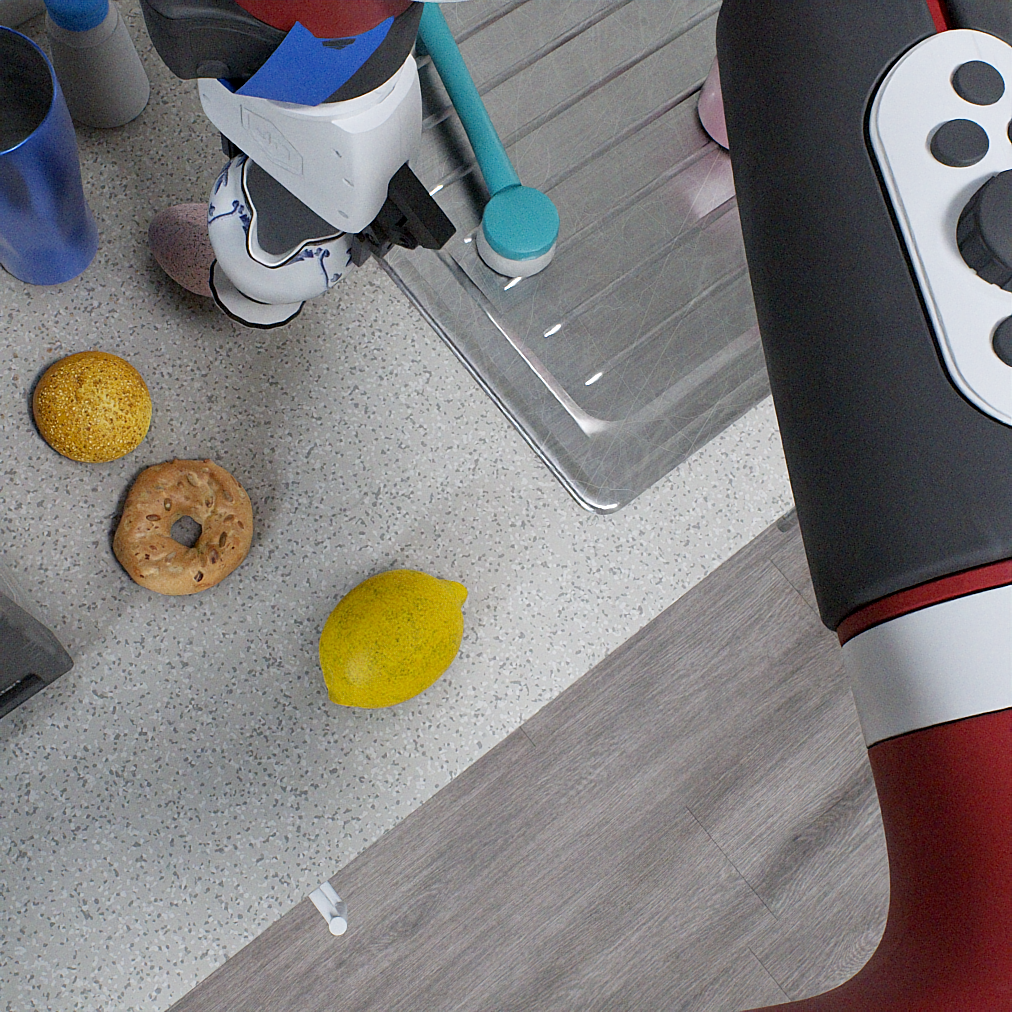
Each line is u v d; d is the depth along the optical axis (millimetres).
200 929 738
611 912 1639
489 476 836
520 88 929
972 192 289
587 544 829
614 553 829
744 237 343
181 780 760
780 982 1636
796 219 313
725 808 1693
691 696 1732
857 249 297
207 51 458
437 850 1639
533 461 842
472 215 895
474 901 1626
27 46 701
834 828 1700
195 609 791
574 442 846
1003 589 265
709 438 857
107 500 805
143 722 768
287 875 751
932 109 296
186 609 790
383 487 826
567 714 1708
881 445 285
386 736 780
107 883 740
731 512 846
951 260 285
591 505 834
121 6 910
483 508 829
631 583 825
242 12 434
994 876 255
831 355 299
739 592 1782
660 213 911
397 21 443
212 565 773
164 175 875
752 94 334
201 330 845
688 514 842
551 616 813
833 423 296
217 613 792
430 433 840
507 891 1634
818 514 303
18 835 742
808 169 311
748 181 335
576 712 1710
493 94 925
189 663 781
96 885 739
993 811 259
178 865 746
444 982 1594
